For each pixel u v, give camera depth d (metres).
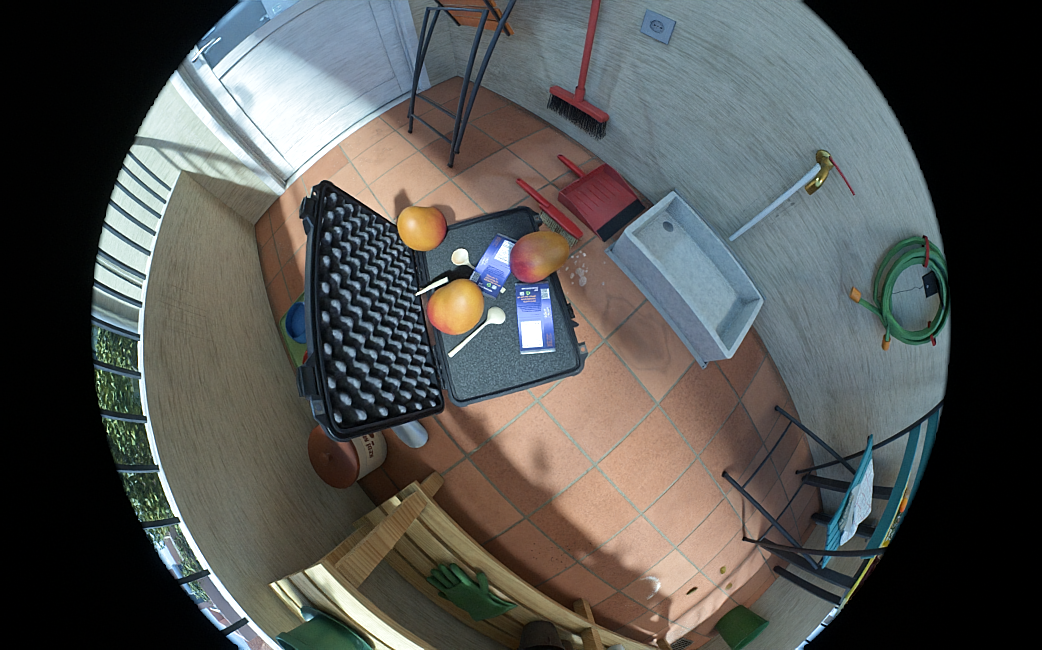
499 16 0.394
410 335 0.560
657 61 0.390
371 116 0.975
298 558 0.262
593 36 0.420
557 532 0.630
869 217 0.160
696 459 0.666
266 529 0.248
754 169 0.418
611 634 0.394
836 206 0.248
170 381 0.188
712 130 0.443
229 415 0.348
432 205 0.835
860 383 0.320
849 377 0.370
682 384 0.716
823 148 0.196
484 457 0.680
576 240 0.783
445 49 0.829
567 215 0.824
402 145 0.908
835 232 0.286
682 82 0.394
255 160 0.627
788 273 0.502
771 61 0.151
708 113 0.413
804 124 0.203
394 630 0.147
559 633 0.406
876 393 0.243
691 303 0.631
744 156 0.418
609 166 0.819
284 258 0.810
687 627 0.463
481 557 0.479
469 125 0.924
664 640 0.438
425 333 0.597
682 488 0.647
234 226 0.671
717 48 0.234
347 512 0.516
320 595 0.150
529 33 0.552
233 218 0.674
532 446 0.687
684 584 0.549
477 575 0.445
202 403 0.273
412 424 0.692
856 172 0.140
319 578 0.159
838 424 0.443
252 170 0.639
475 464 0.677
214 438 0.263
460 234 0.677
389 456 0.675
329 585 0.158
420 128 0.929
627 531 0.624
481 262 0.643
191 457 0.168
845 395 0.397
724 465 0.655
